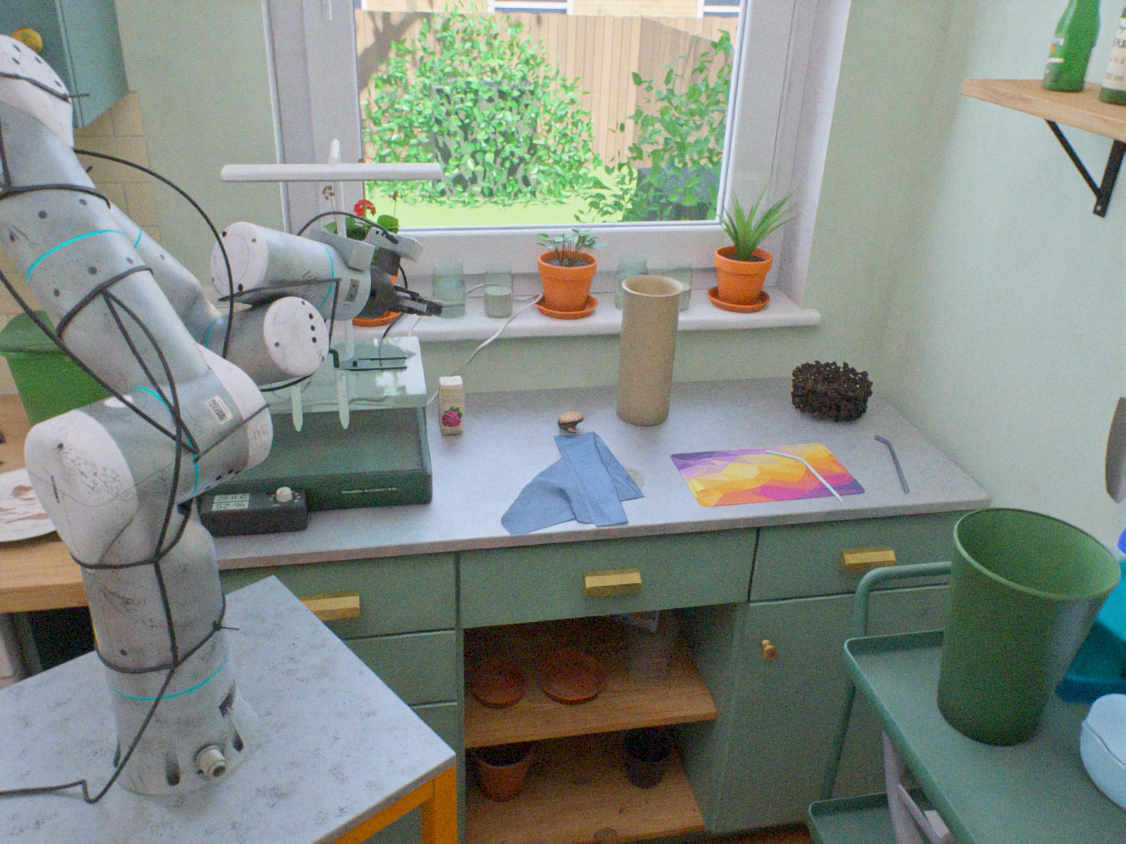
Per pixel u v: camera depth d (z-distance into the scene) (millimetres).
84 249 914
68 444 821
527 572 1508
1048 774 1156
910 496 1592
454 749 1651
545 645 1924
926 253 1840
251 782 1022
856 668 1273
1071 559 1178
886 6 1692
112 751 1032
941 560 1661
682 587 1581
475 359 1857
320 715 1111
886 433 1791
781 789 1860
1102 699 1183
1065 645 1094
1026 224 1555
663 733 1989
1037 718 1181
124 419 860
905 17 1707
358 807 998
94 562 885
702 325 1881
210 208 1637
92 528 842
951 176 1747
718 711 1778
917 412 1901
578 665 1864
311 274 1203
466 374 1868
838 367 1881
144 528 874
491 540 1451
